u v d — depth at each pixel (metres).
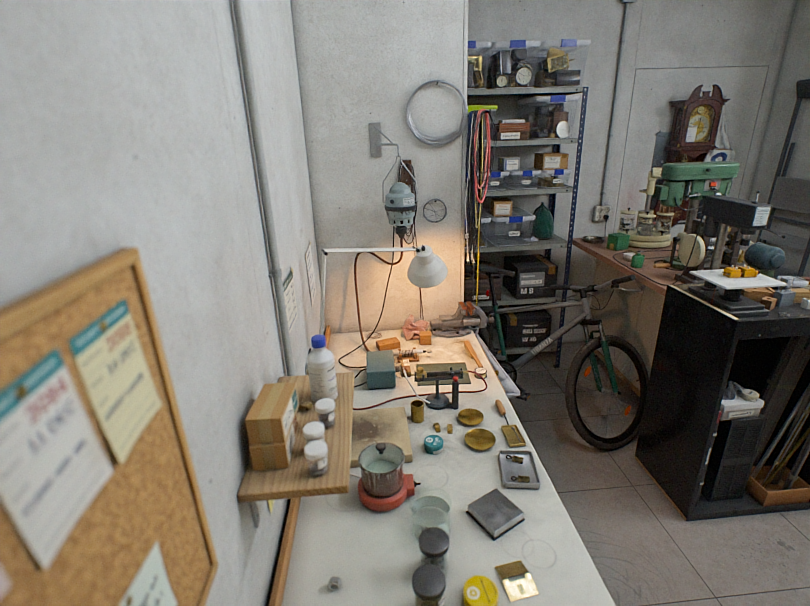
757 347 2.326
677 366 2.120
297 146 1.593
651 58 3.124
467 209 1.919
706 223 2.013
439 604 0.840
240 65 0.919
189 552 0.532
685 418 2.086
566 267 3.198
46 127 0.353
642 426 2.438
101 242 0.416
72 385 0.347
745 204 1.791
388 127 1.809
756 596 1.784
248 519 0.799
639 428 2.674
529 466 1.242
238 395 0.784
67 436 0.338
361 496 1.122
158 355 0.479
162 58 0.564
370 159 1.847
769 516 2.139
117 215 0.445
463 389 1.622
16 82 0.326
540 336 3.423
